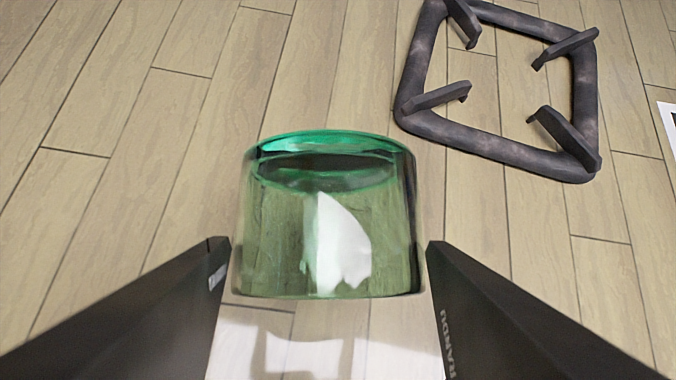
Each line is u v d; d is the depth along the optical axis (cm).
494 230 29.6
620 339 27.2
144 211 26.9
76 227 25.9
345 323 25.4
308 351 24.4
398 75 35.2
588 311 27.8
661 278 29.6
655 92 38.4
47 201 26.4
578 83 35.9
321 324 25.1
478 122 34.0
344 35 36.5
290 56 34.5
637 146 35.0
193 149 29.4
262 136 30.7
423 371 24.7
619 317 27.9
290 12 36.9
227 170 29.0
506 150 31.1
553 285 28.3
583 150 30.7
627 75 38.9
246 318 24.7
